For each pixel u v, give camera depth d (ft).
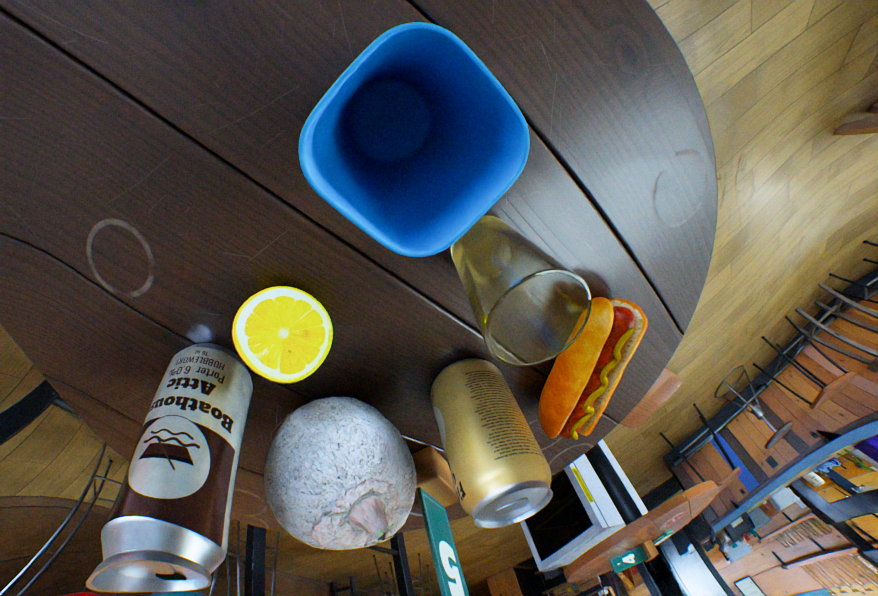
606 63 0.636
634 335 0.881
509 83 0.628
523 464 0.674
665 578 27.525
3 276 0.546
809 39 4.012
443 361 0.962
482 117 0.435
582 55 0.620
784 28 3.834
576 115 0.687
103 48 0.415
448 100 0.500
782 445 8.055
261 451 1.004
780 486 7.186
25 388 4.118
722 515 8.094
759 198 5.562
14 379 3.997
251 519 1.217
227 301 0.729
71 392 0.734
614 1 0.563
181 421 0.552
